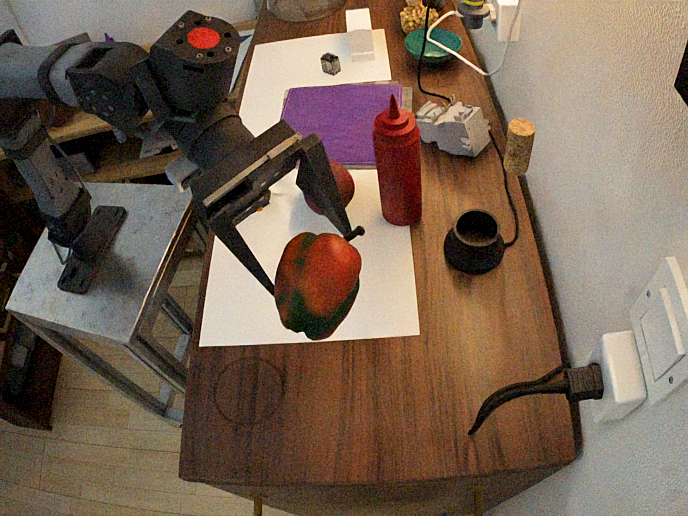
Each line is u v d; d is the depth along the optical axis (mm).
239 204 424
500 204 685
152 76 364
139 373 1593
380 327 608
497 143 750
